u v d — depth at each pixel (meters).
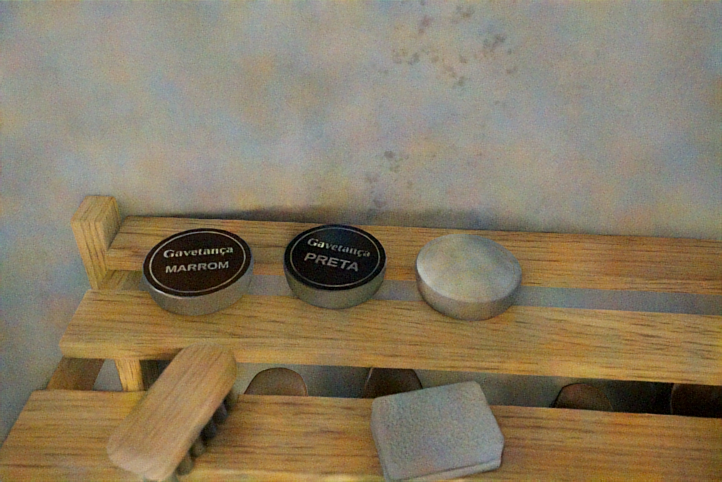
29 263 0.544
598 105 0.439
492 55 0.419
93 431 0.349
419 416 0.331
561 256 0.472
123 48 0.424
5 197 0.502
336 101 0.442
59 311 0.580
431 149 0.464
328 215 0.504
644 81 0.428
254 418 0.357
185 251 0.436
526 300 0.556
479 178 0.479
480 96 0.437
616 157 0.465
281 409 0.362
